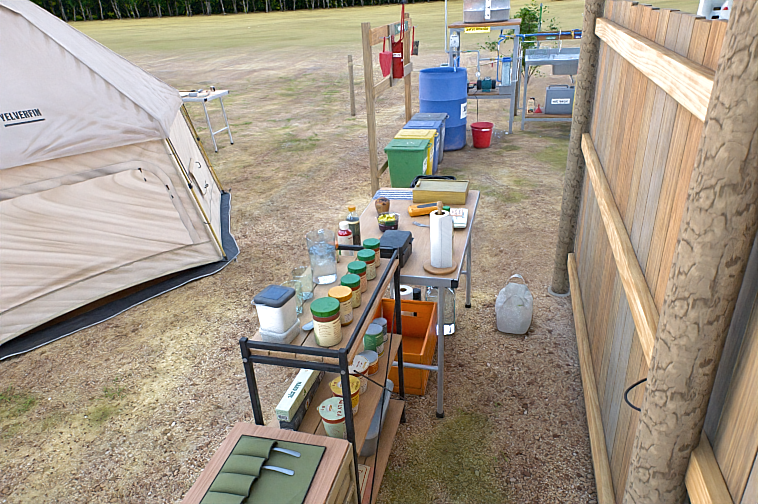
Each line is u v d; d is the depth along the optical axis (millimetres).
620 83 2073
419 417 2473
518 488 2102
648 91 1597
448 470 2195
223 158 6750
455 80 6141
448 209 2216
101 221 3473
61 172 3319
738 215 746
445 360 2841
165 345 3108
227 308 3444
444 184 2920
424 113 6061
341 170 6029
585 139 2804
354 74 13168
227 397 2671
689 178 1159
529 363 2783
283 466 1470
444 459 2247
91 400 2712
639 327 1360
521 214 4592
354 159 6403
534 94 9504
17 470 2332
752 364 811
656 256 1381
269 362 1563
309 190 5462
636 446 1004
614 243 1769
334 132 7721
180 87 12629
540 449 2270
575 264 3106
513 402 2531
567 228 3175
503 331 3035
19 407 2698
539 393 2577
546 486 2104
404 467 2220
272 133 7793
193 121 8950
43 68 3442
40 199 3243
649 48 1464
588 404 2106
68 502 2164
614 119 2148
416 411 2509
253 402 1651
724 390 907
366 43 4384
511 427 2389
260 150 7016
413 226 2590
